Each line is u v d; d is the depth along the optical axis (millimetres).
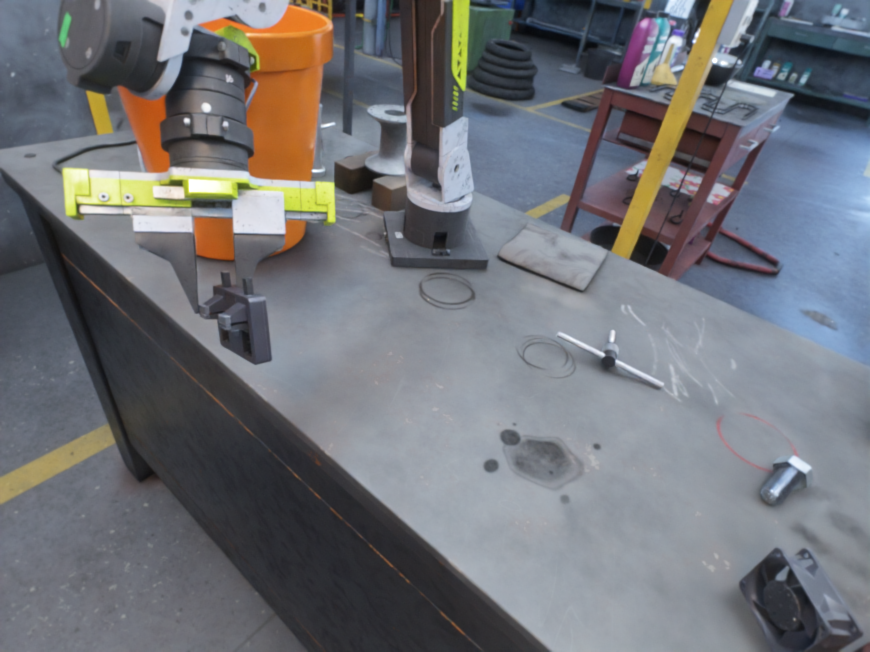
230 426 688
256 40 497
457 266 732
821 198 3817
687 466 497
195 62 361
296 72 556
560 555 407
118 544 1180
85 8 311
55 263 911
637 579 400
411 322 621
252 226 387
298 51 533
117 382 1032
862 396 621
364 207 851
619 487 467
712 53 1506
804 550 374
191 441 850
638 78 1814
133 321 784
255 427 628
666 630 372
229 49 362
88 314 952
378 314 625
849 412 594
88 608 1070
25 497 1240
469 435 493
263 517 763
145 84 341
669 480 481
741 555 428
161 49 326
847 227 3408
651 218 2023
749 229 3162
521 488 452
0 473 1280
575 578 394
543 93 5368
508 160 3589
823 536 454
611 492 462
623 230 1891
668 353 639
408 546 448
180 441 898
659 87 1873
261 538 818
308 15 650
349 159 890
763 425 557
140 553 1171
